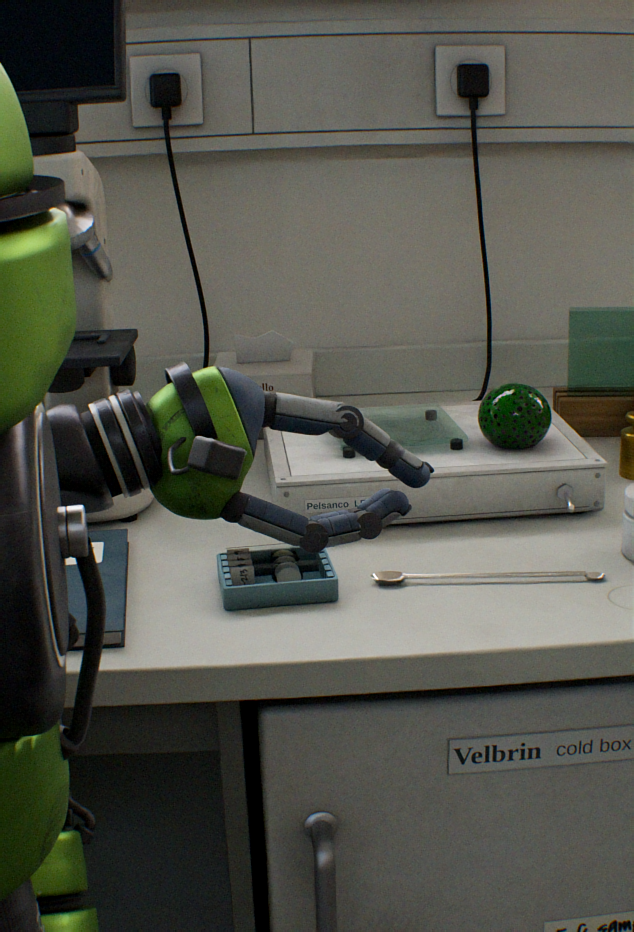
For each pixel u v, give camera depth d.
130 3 1.416
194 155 1.477
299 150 1.482
